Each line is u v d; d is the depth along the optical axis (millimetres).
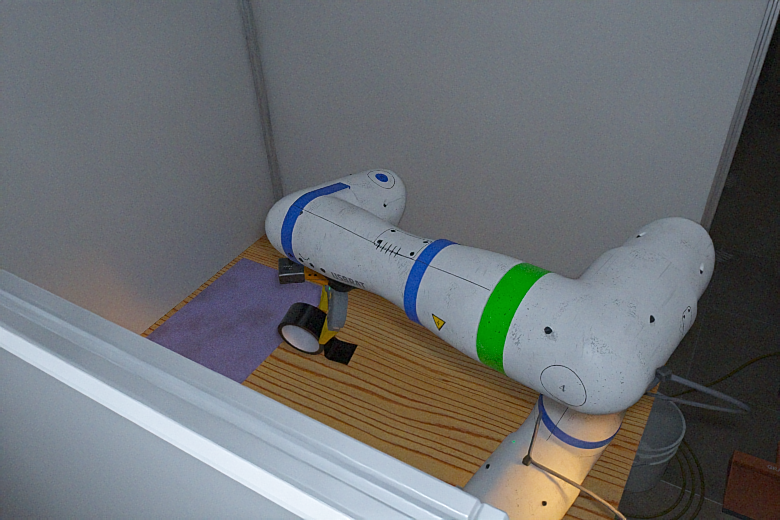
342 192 903
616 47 1176
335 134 1654
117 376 197
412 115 1496
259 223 1866
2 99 1131
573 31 1201
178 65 1446
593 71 1222
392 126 1544
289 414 183
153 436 182
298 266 1063
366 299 1651
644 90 1193
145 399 189
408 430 1321
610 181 1329
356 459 170
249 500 170
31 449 270
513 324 646
